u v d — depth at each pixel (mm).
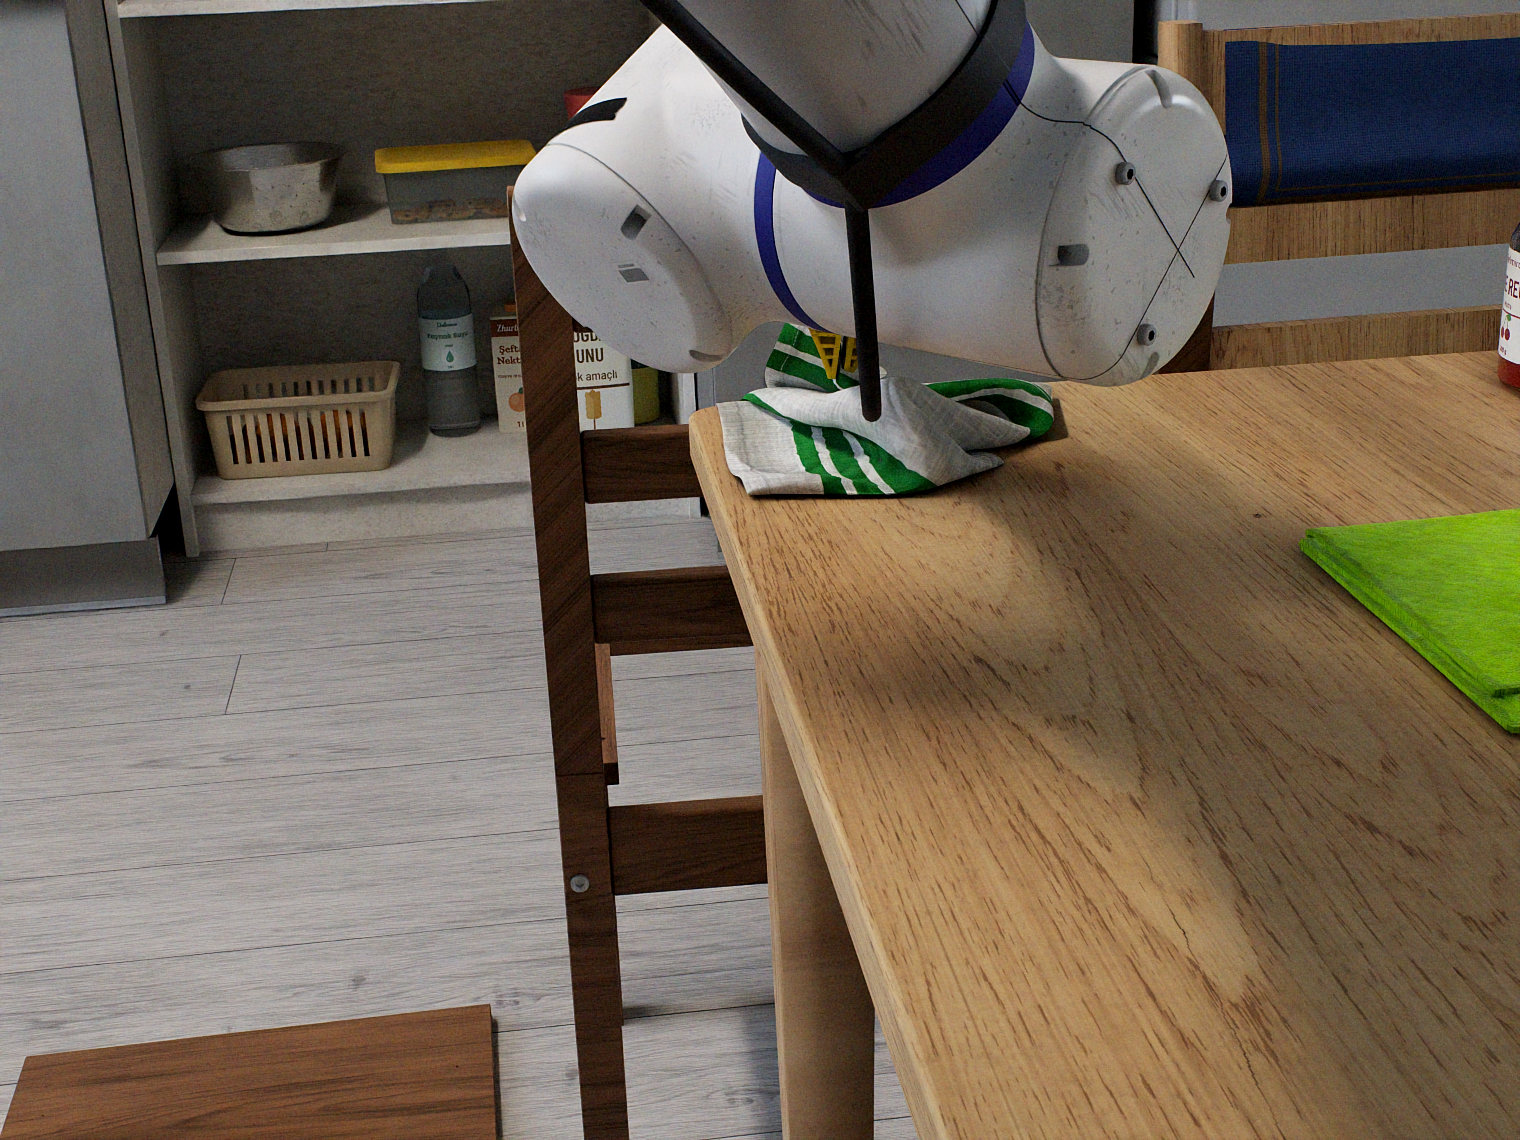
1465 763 685
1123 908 605
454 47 3173
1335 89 1660
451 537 3127
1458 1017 546
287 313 3287
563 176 693
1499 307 1732
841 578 865
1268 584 842
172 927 2062
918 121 574
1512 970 567
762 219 668
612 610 1277
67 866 2190
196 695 2601
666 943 2001
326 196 3022
